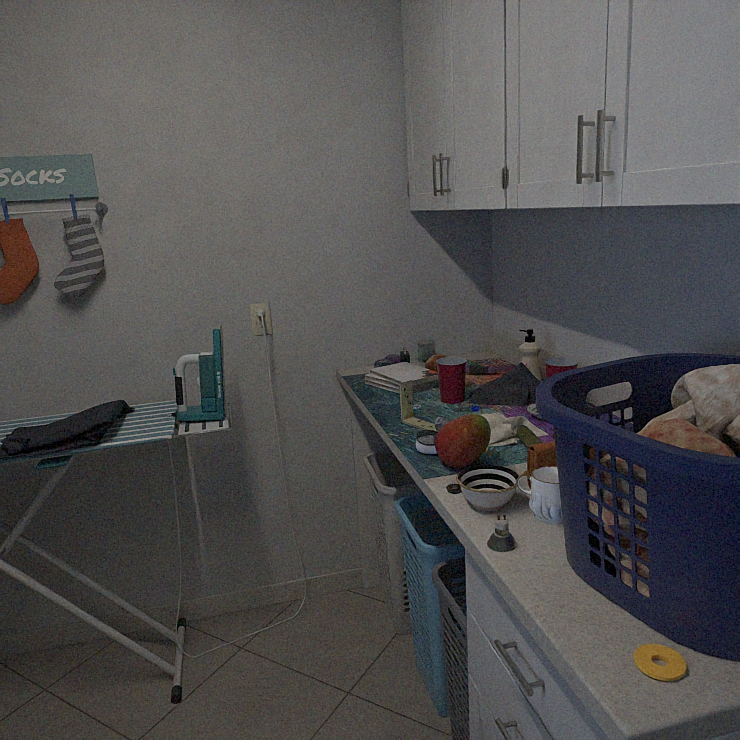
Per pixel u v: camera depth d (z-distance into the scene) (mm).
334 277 2202
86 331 2047
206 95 1970
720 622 758
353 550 2473
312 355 2248
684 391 1006
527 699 983
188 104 1963
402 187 2185
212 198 2045
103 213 1974
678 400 1022
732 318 1255
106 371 2091
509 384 1836
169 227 2034
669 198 939
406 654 2117
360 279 2226
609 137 1060
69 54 1856
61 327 2026
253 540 2361
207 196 2040
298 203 2114
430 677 1879
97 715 1937
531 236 2017
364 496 2403
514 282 2172
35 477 2116
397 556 2116
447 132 1763
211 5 1915
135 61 1901
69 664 2169
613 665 774
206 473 2256
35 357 2028
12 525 2135
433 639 1776
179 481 2239
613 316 1640
